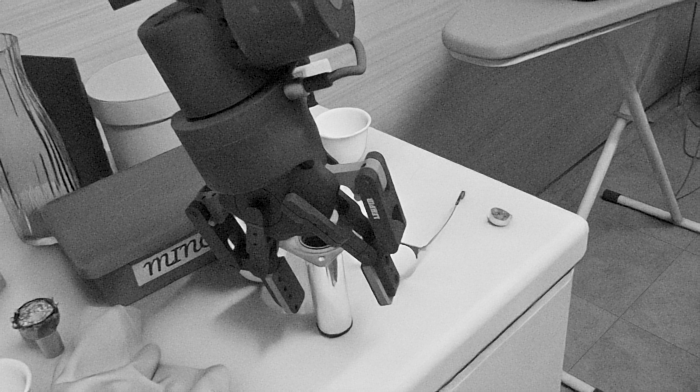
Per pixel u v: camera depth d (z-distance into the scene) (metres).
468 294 0.575
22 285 0.653
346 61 1.232
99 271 0.558
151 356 0.524
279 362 0.537
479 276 0.592
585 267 1.800
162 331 0.581
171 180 0.652
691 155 2.140
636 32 1.999
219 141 0.360
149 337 0.576
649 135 1.447
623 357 1.548
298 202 0.398
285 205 0.399
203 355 0.553
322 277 0.513
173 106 0.706
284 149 0.371
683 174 2.084
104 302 0.620
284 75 0.373
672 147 2.209
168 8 0.371
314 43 0.331
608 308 1.674
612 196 1.995
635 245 1.848
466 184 0.706
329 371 0.524
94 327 0.521
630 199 1.970
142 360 0.521
